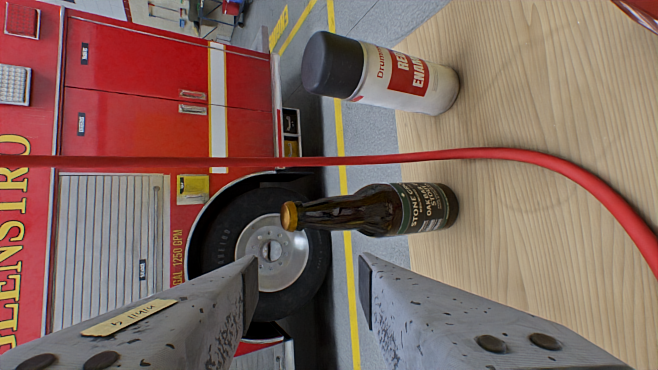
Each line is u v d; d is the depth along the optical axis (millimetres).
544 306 277
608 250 236
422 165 413
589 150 247
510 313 61
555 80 270
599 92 242
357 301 2092
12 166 276
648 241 209
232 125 2122
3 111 1518
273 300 2113
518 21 299
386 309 79
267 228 2314
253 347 1970
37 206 1531
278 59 2364
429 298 70
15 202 1490
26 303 1458
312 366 2757
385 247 1820
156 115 1879
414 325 59
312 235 2351
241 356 1921
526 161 281
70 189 1621
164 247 1794
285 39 3458
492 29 323
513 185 303
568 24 261
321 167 2607
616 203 224
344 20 2267
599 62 242
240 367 1921
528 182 290
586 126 249
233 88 2167
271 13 3956
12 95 1512
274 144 2268
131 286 1691
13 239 1467
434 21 395
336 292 2360
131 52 1860
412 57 329
